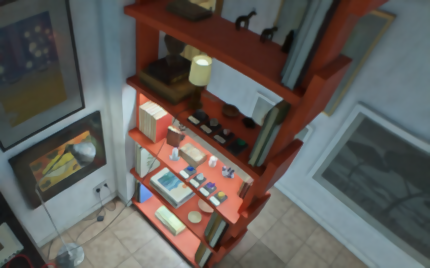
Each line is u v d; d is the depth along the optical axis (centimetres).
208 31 114.2
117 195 290.1
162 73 147.8
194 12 118.1
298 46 80.1
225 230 185.2
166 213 256.7
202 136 142.6
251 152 127.6
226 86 275.6
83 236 266.1
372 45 150.2
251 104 263.3
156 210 271.2
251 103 262.6
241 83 258.5
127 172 242.2
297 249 254.2
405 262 208.1
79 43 148.8
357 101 179.6
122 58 155.0
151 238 264.3
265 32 105.3
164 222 257.1
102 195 273.7
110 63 164.5
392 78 154.5
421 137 157.1
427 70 139.9
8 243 155.6
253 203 158.6
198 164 183.7
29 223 226.9
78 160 171.6
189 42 113.2
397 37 142.4
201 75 131.7
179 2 125.3
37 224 235.1
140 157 217.5
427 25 131.3
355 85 174.9
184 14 120.4
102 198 277.3
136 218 276.3
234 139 138.2
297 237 261.2
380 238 213.1
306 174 253.5
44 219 237.2
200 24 118.2
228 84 272.0
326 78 79.9
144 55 158.7
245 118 142.9
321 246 254.8
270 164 118.6
